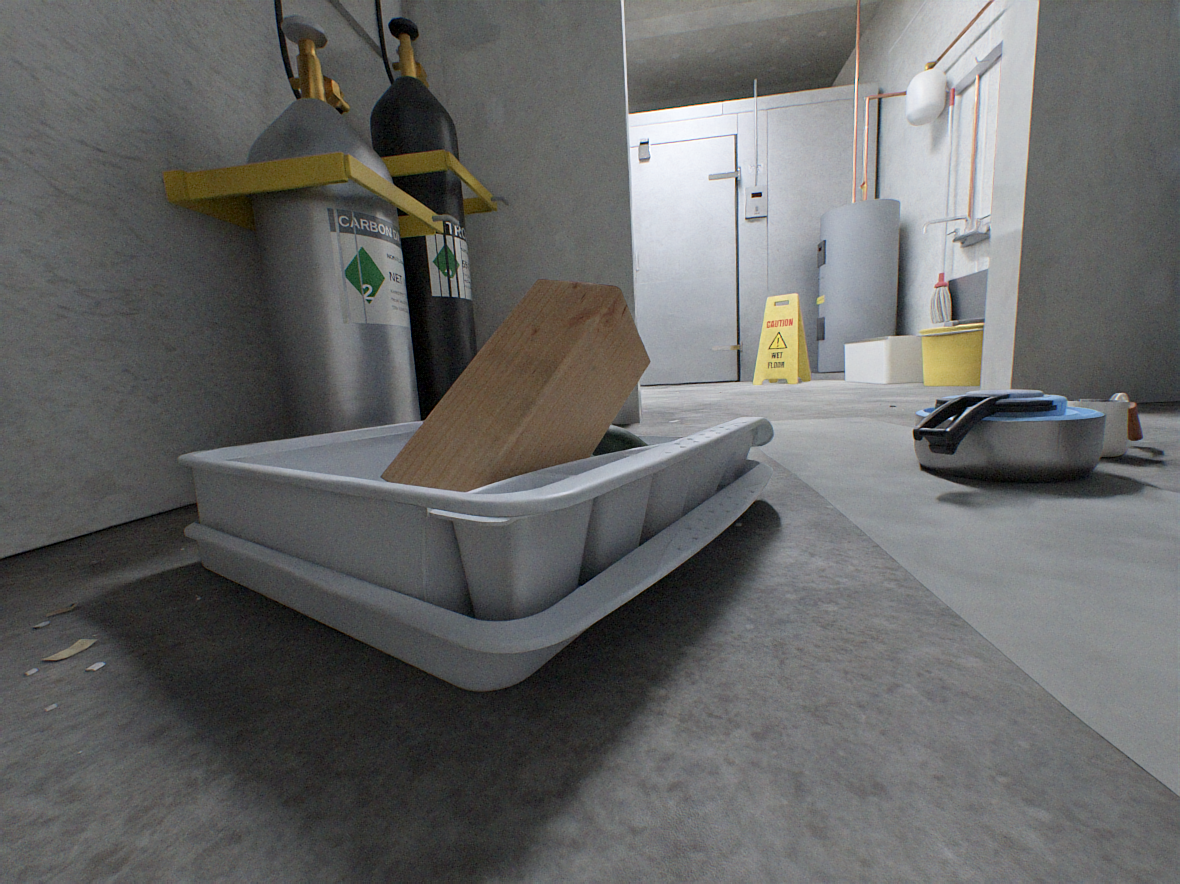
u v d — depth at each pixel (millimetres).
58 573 437
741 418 458
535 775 186
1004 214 1244
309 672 262
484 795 179
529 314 377
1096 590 301
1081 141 1140
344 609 290
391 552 259
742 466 519
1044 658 238
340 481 267
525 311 381
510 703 228
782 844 154
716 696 225
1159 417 959
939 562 354
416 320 1021
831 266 3453
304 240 674
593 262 1337
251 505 354
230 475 367
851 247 3329
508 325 380
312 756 202
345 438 550
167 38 664
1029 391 581
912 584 323
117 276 592
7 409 488
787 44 4165
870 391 2127
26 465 501
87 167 565
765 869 147
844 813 163
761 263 4052
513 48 1278
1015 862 145
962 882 140
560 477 291
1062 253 1182
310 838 165
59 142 539
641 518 334
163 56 657
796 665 244
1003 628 266
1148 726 193
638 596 328
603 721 213
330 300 692
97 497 563
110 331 582
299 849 162
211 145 724
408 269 1006
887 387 2328
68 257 543
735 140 3927
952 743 190
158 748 212
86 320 558
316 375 703
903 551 377
